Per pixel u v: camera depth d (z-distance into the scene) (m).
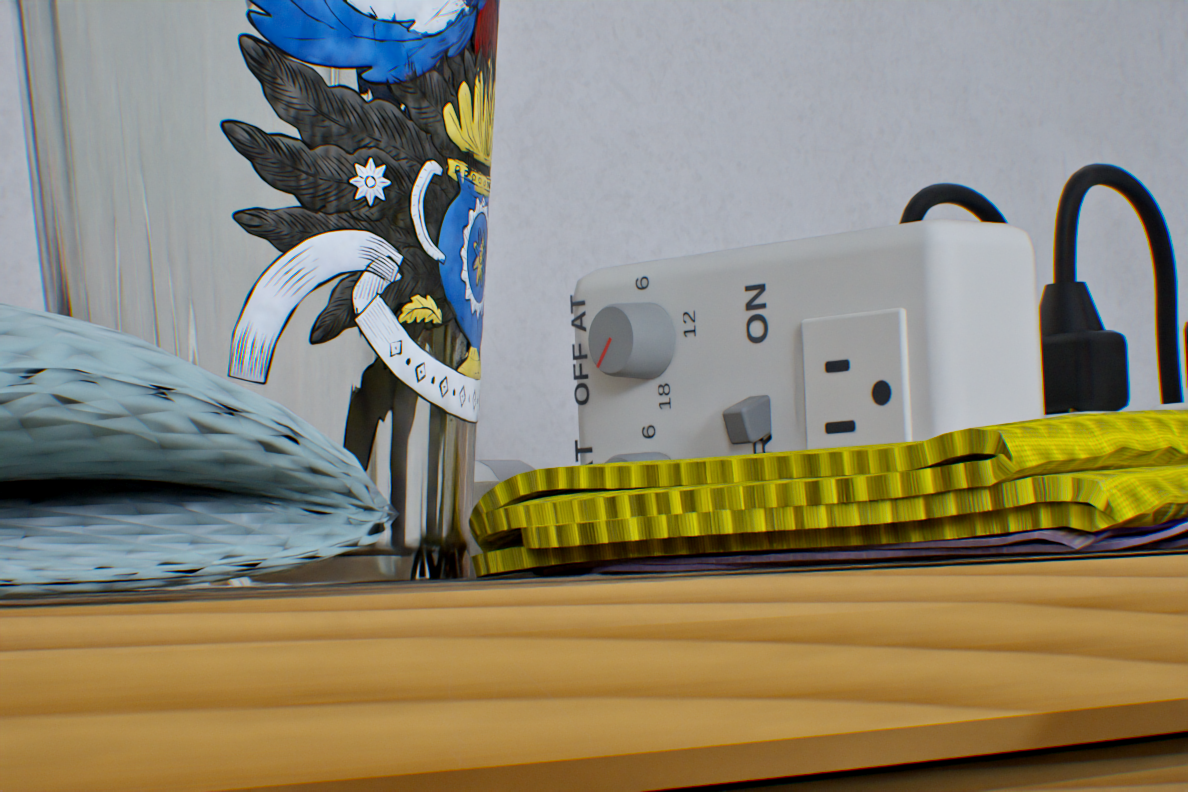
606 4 0.889
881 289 0.634
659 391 0.683
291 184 0.432
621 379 0.692
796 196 0.932
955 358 0.624
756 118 0.924
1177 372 0.734
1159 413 0.392
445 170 0.447
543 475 0.434
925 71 0.972
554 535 0.418
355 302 0.436
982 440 0.369
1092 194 1.019
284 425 0.321
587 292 0.700
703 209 0.907
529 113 0.868
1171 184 1.046
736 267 0.666
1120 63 1.034
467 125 0.452
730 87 0.918
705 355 0.672
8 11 0.763
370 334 0.437
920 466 0.377
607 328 0.678
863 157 0.951
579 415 0.704
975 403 0.625
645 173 0.894
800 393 0.651
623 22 0.893
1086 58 1.023
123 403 0.306
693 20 0.911
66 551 0.311
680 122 0.904
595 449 0.698
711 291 0.671
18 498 0.344
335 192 0.434
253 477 0.328
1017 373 0.635
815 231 0.936
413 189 0.441
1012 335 0.635
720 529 0.397
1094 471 0.372
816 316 0.648
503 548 0.460
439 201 0.446
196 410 0.312
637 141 0.893
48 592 0.300
